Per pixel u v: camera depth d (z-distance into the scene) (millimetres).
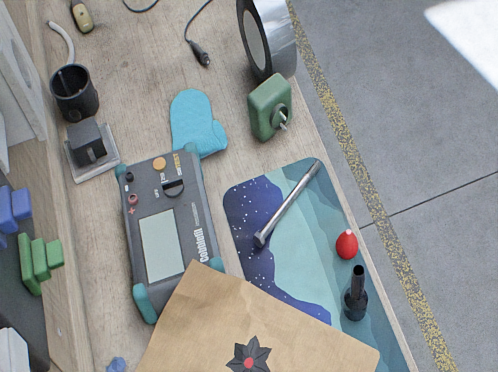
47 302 516
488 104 2034
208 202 801
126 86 904
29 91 499
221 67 915
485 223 1818
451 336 1654
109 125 870
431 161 1932
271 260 754
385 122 2014
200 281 679
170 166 748
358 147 1969
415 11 2258
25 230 470
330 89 2091
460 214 1836
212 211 794
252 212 789
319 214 783
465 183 1888
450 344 1644
